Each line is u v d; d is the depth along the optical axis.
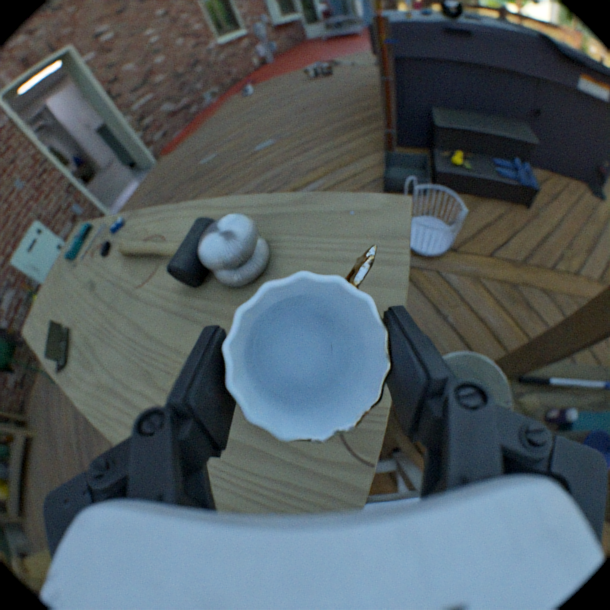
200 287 0.368
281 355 0.144
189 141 2.798
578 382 0.532
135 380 0.325
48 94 2.241
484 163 1.126
